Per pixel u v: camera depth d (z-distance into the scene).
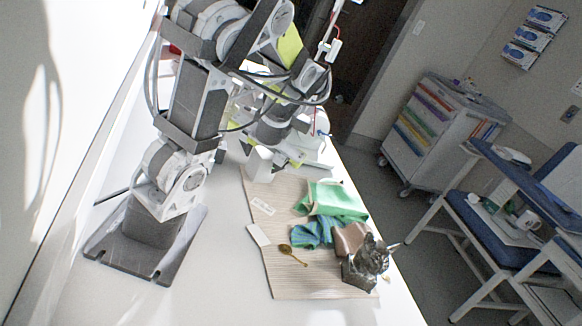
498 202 1.947
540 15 2.471
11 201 0.245
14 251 0.276
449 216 2.920
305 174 0.873
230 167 0.772
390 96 3.115
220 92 0.420
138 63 0.786
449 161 2.667
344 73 4.187
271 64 0.532
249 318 0.488
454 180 2.199
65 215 0.390
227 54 0.376
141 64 0.789
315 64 0.545
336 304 0.570
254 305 0.509
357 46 4.016
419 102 2.805
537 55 2.470
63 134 0.344
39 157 0.286
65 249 0.376
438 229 2.326
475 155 2.059
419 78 3.058
